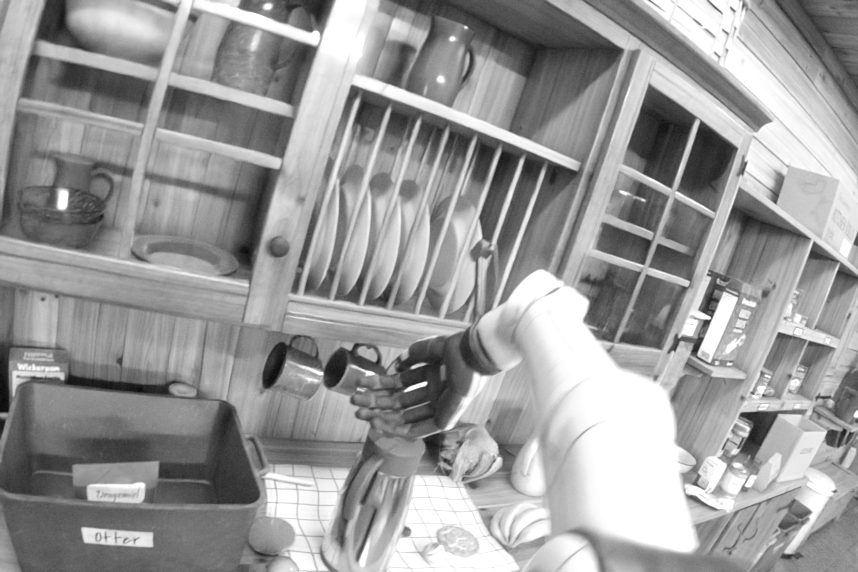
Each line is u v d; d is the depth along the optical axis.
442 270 1.038
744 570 0.170
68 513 0.557
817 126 1.858
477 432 1.261
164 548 0.658
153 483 0.704
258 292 0.735
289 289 0.776
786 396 1.988
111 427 0.825
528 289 0.538
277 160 0.686
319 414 1.232
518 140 0.885
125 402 0.830
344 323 0.842
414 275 0.931
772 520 1.950
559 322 0.430
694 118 1.020
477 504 1.214
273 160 0.683
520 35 1.080
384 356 1.258
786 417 2.000
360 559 0.826
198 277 0.687
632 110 0.925
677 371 1.519
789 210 1.729
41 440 0.755
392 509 0.813
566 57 1.051
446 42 0.854
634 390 0.269
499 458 1.247
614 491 0.214
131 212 0.618
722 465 1.589
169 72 0.581
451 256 1.010
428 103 0.791
